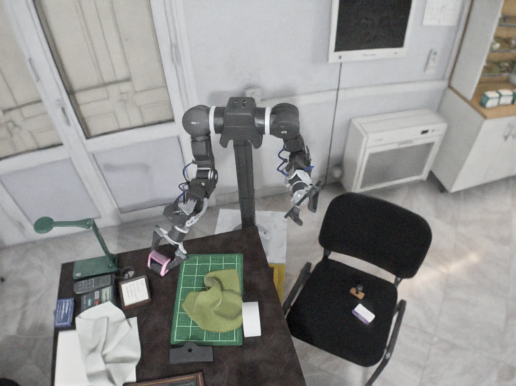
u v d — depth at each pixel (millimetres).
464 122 2015
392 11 1579
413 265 1328
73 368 943
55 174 1895
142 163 2013
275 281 1822
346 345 1252
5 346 1653
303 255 2106
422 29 1766
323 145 2272
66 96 1565
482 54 1701
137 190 2159
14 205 1951
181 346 1011
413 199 2394
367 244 1435
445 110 2181
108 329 1039
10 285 1967
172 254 1268
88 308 1078
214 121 1113
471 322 1684
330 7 1577
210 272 1194
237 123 1096
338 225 1433
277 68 1776
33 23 1246
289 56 1738
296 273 2016
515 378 1398
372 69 1909
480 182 2339
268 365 961
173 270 1217
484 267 1933
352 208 1360
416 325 1717
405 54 1786
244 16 1525
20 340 1692
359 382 1528
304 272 1536
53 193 1993
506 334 1593
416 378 1505
